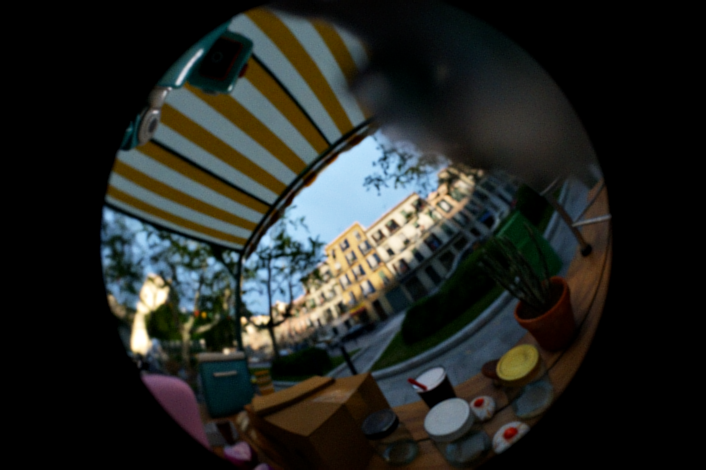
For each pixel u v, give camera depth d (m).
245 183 0.875
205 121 0.295
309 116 0.719
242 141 0.600
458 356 0.901
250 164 0.782
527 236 0.702
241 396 0.190
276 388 1.880
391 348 2.502
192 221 0.684
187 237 0.698
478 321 1.108
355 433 0.069
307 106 0.666
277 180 1.055
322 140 0.982
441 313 1.950
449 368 0.811
